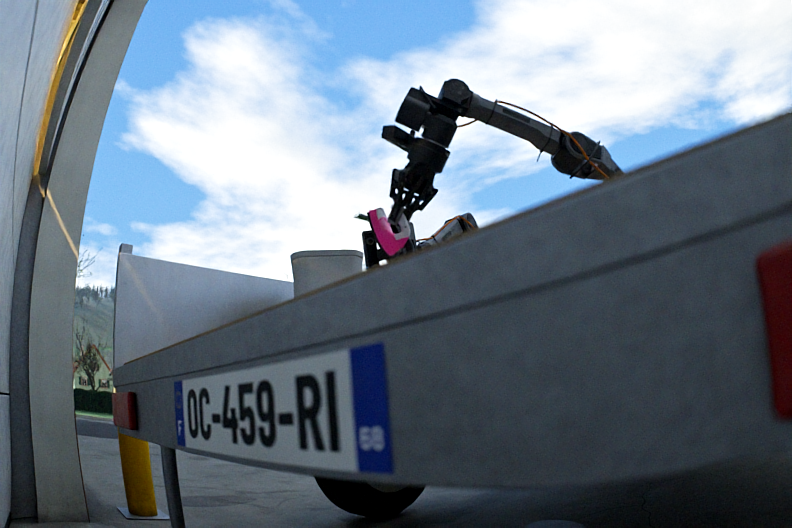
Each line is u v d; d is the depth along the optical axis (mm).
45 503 1134
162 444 776
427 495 2246
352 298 434
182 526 1004
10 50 343
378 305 408
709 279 220
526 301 307
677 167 241
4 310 970
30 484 1173
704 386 211
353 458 400
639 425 236
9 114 459
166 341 1281
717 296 214
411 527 1598
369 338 410
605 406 254
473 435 318
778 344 165
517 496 1931
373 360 401
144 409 878
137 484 1554
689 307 227
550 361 287
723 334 208
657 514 1111
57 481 1201
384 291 406
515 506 1736
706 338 216
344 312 440
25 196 1301
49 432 1249
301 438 458
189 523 1559
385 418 380
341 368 429
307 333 477
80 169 1604
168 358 780
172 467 1049
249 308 1514
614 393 252
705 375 212
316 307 472
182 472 3161
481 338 328
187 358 709
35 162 1509
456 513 1764
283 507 2059
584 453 257
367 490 1734
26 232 1439
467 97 910
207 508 1911
